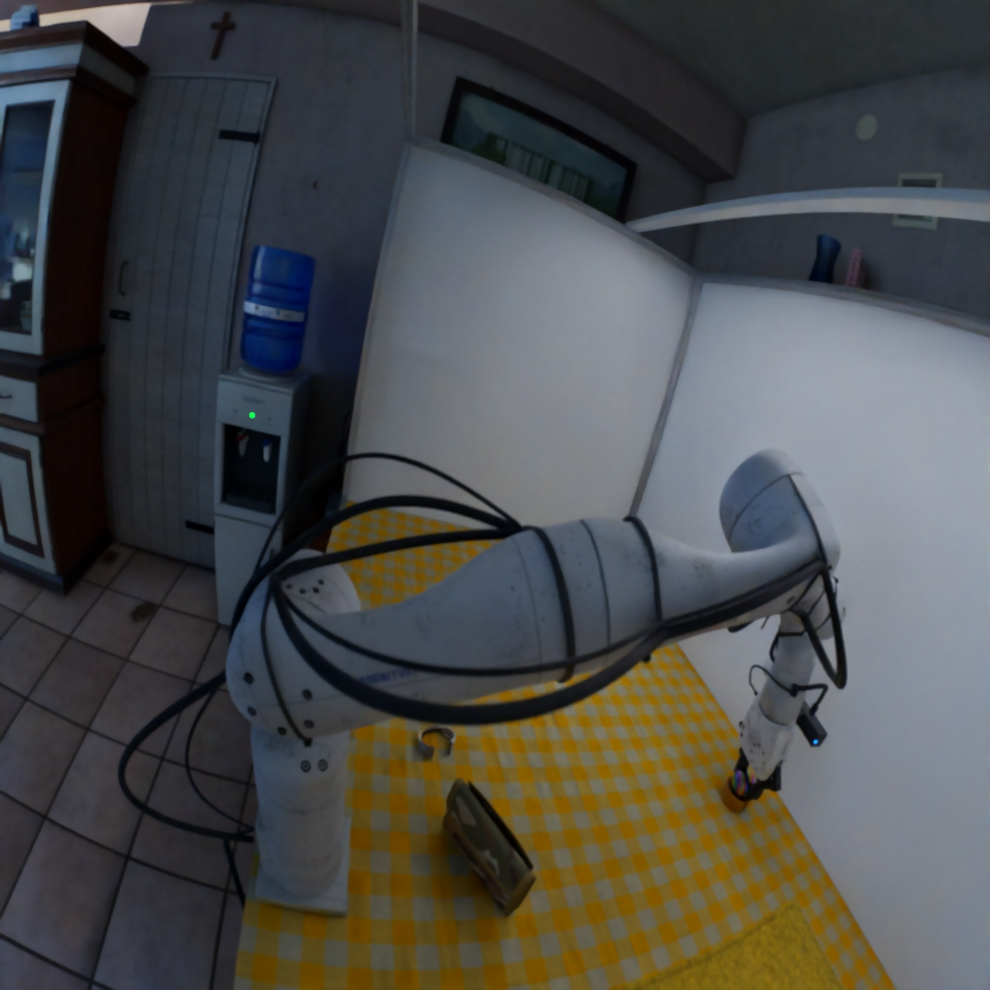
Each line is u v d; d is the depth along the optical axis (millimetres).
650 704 843
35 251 838
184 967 600
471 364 1138
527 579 257
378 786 520
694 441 1147
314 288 1586
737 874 511
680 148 1546
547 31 1209
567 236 1065
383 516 1182
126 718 1057
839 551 271
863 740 524
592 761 673
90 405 1343
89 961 457
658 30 1187
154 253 1327
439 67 1367
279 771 282
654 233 1792
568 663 195
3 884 419
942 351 447
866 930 387
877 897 394
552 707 171
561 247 1072
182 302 1439
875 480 589
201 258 1403
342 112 1356
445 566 1070
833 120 978
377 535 1085
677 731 788
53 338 1027
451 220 996
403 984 319
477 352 1130
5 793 579
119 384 1460
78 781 785
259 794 306
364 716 255
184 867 809
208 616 1629
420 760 581
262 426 1381
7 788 592
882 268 866
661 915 447
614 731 749
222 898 801
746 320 972
